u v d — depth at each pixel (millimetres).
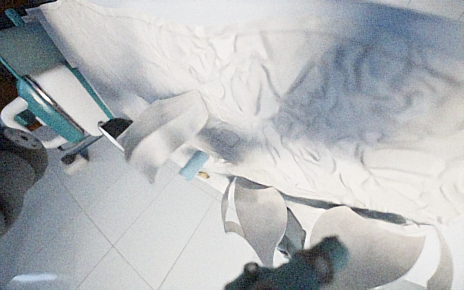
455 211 98
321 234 157
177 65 155
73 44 265
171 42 138
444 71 60
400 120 84
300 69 96
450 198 95
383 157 105
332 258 69
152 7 123
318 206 200
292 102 116
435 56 59
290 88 109
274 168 193
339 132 112
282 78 107
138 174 564
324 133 119
